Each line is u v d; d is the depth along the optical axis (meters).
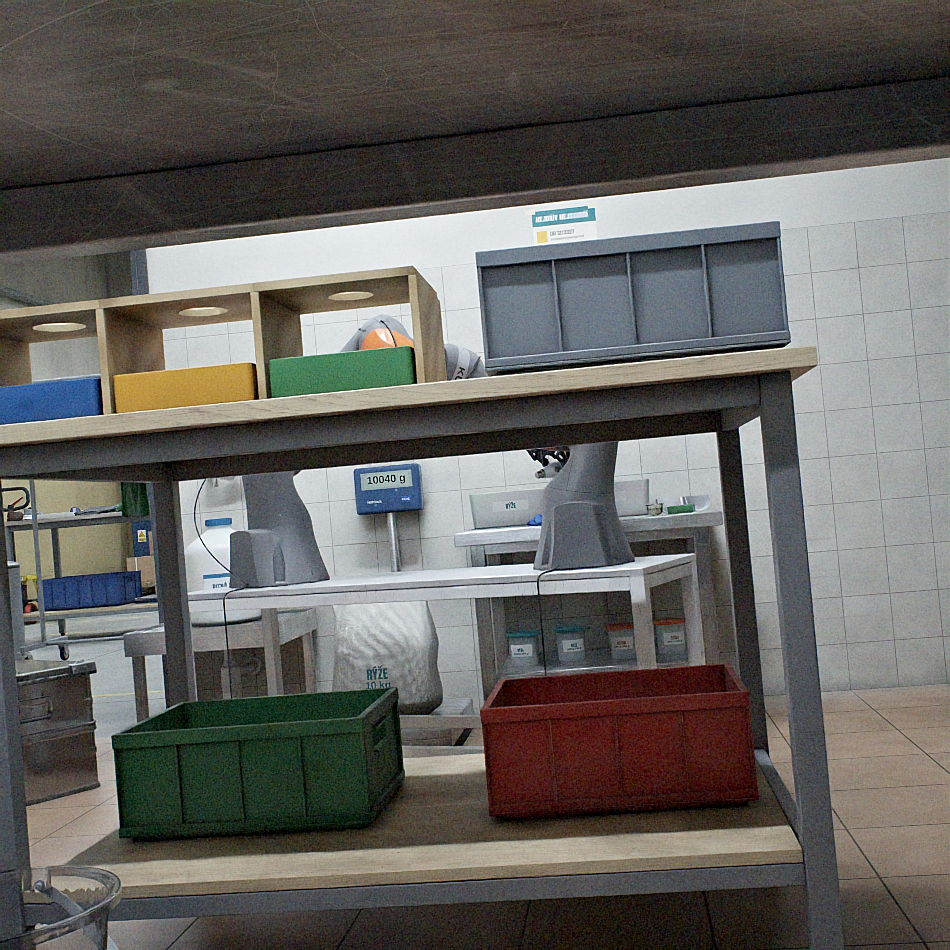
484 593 2.772
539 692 2.096
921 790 2.603
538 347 1.600
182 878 1.665
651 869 1.577
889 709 3.511
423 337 1.629
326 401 1.596
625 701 1.795
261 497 3.170
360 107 0.491
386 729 2.044
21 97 0.448
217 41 0.412
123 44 0.408
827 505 3.894
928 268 3.872
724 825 1.693
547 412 1.602
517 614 3.997
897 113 0.517
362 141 0.536
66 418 1.662
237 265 4.121
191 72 0.438
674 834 1.670
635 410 1.590
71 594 8.399
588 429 2.294
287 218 0.545
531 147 0.534
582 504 2.752
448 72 0.460
